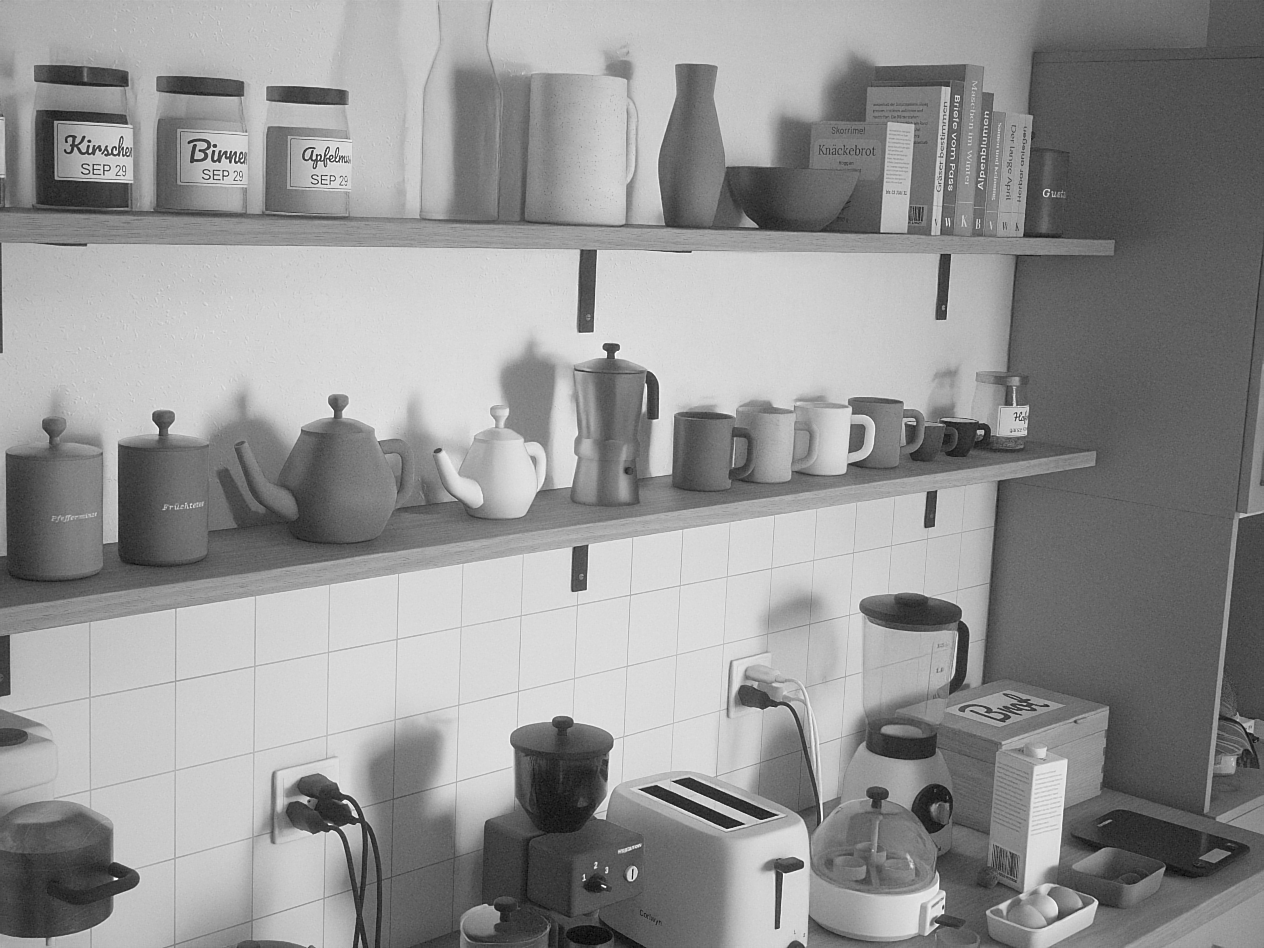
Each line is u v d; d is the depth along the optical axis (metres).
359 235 1.725
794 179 2.256
